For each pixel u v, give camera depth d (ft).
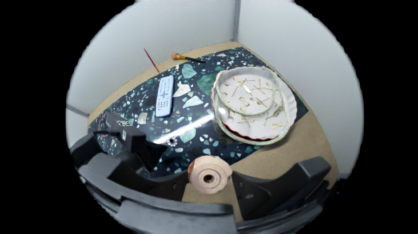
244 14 0.998
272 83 1.192
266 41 1.124
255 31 1.139
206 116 1.091
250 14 0.921
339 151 0.701
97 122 1.142
